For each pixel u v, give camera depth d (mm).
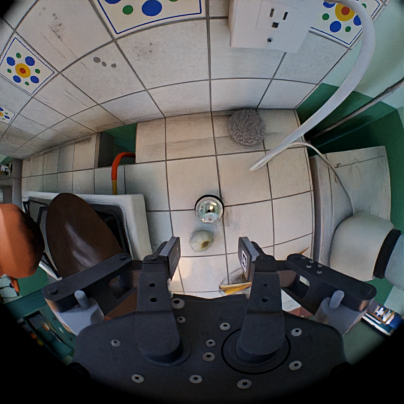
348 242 180
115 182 246
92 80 144
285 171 285
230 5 78
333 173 269
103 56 113
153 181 287
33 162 309
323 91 231
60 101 151
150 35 108
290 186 278
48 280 485
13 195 223
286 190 277
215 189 282
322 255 232
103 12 58
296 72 180
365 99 221
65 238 160
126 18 77
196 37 123
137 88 195
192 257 256
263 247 257
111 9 59
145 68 158
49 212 169
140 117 289
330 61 137
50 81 101
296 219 264
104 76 147
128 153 311
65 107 172
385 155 270
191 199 279
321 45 113
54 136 253
